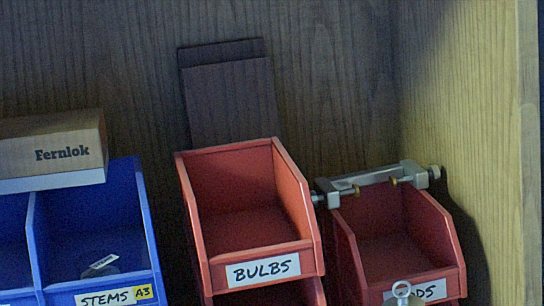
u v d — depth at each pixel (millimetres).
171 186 864
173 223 872
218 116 818
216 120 817
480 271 772
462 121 766
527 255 687
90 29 804
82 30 801
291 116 899
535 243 687
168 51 838
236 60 828
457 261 732
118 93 826
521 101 657
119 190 722
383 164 949
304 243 640
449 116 793
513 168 680
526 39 649
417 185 800
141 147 845
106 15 808
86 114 685
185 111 829
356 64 915
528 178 673
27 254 671
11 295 558
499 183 708
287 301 732
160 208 864
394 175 819
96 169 658
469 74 737
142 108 838
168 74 842
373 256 811
